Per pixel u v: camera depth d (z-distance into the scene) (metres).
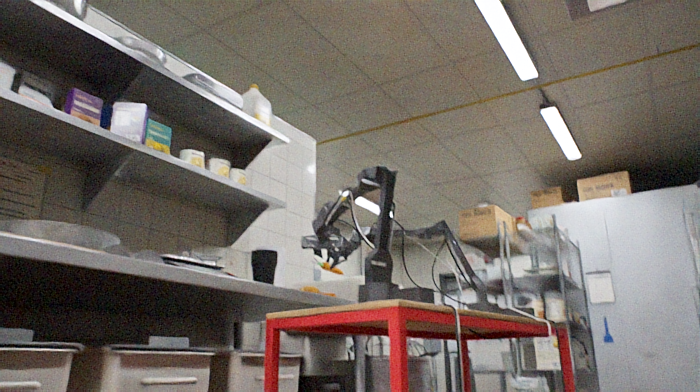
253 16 3.337
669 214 5.282
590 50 3.751
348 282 2.472
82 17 1.871
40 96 1.834
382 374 2.282
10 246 1.046
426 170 5.972
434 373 4.331
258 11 3.291
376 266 1.617
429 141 5.209
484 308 2.051
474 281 2.108
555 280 4.858
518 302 6.898
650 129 5.023
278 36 3.540
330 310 1.416
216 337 2.482
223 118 2.447
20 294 1.550
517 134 5.084
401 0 3.204
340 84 4.146
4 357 1.035
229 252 2.650
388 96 4.330
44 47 1.895
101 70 2.045
